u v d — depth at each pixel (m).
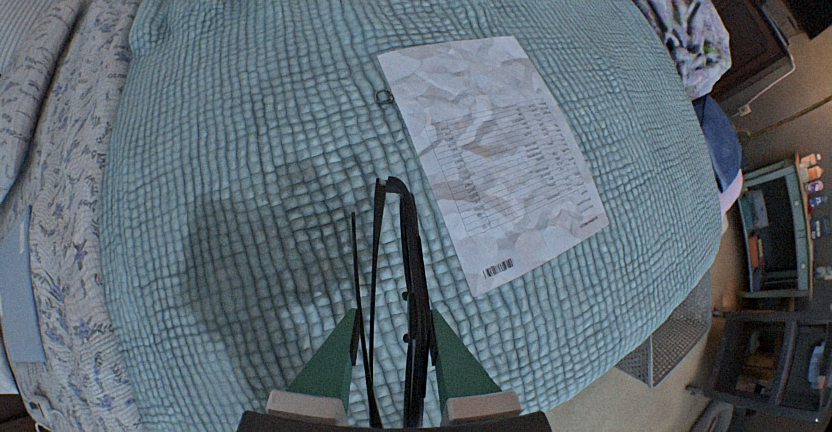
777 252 0.805
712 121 0.419
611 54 0.361
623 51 0.373
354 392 0.228
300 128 0.273
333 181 0.267
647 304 0.276
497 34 0.329
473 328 0.253
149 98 0.259
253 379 0.218
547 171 0.291
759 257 0.899
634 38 0.388
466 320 0.254
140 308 0.203
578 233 0.282
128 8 0.254
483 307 0.259
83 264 0.180
